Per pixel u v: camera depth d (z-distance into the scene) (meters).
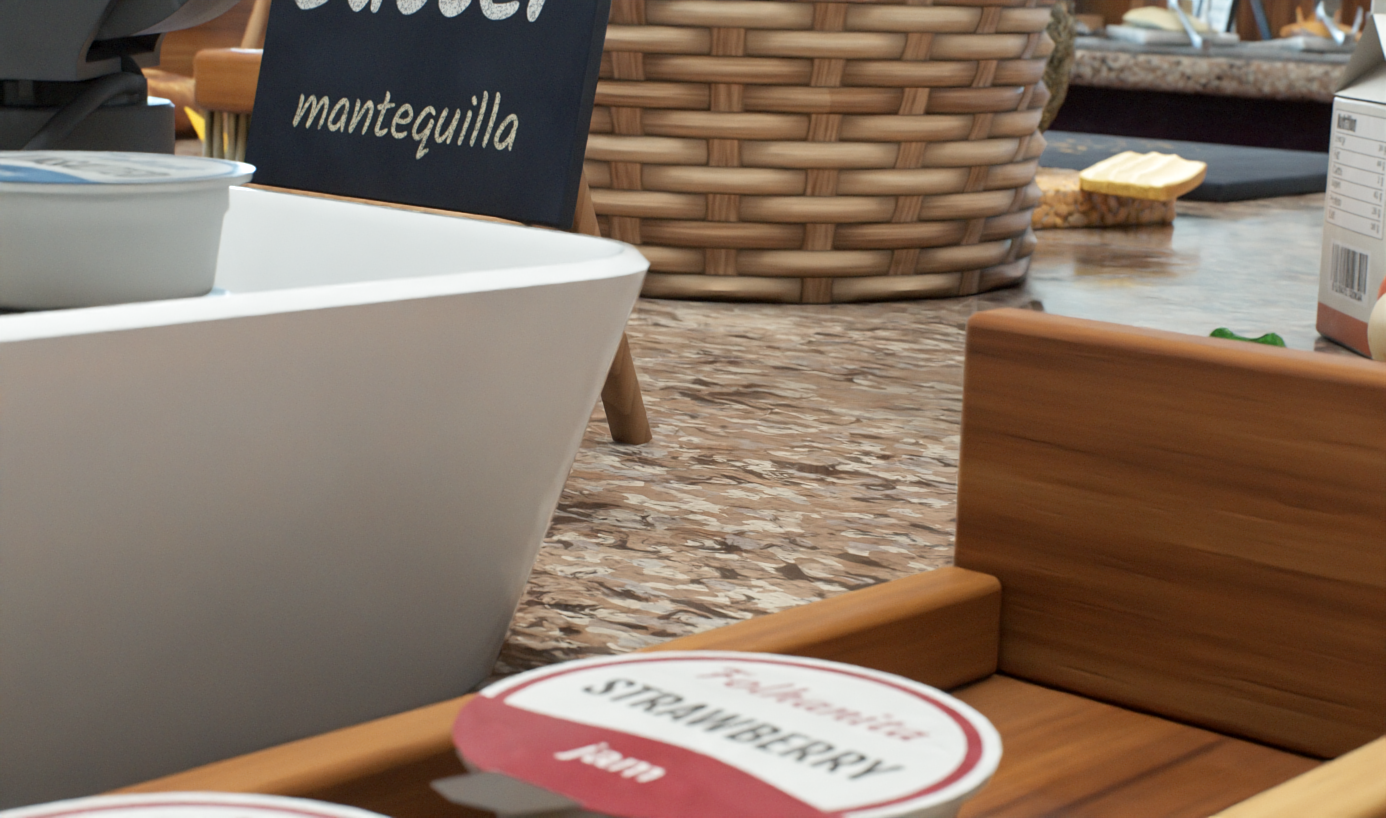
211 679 0.288
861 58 0.738
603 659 0.245
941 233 0.765
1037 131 0.831
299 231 0.380
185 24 0.555
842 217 0.745
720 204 0.740
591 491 0.475
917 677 0.303
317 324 0.278
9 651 0.263
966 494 0.318
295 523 0.288
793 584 0.409
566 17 0.438
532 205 0.439
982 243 0.784
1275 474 0.287
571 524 0.447
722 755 0.217
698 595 0.399
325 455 0.287
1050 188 0.996
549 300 0.306
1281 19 4.109
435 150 0.458
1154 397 0.297
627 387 0.517
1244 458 0.289
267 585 0.289
